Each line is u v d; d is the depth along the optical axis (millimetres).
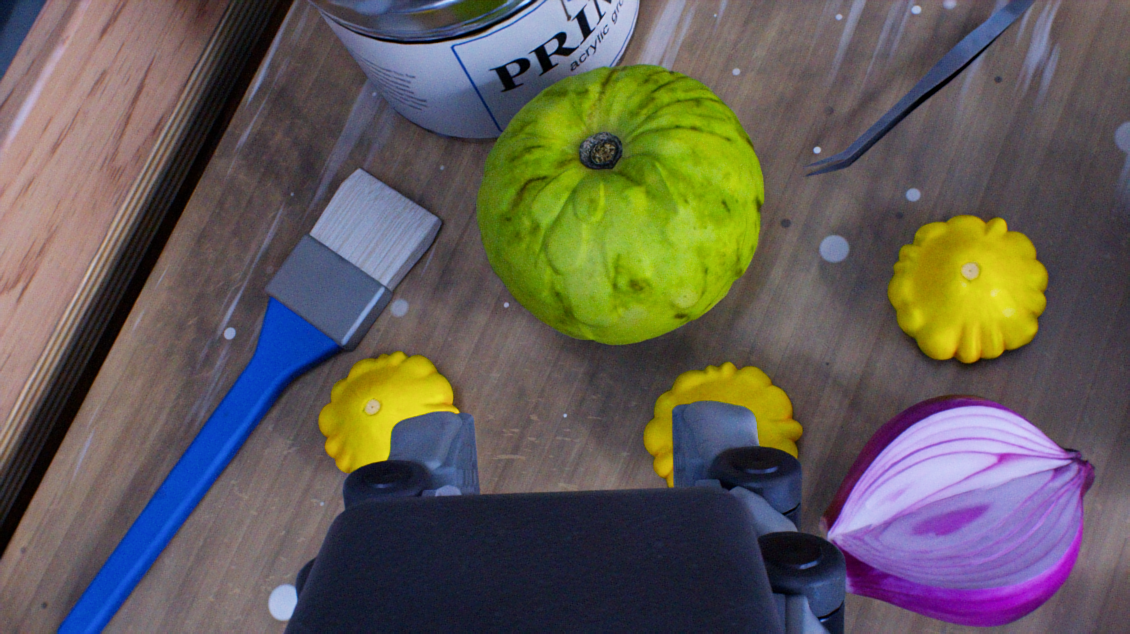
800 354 422
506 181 388
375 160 488
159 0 495
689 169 372
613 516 82
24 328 487
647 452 424
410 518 83
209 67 538
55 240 486
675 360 432
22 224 467
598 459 427
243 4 545
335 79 506
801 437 413
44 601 461
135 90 500
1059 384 398
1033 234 416
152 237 541
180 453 467
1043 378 400
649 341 436
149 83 506
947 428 348
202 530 455
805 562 138
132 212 523
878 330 418
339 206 474
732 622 68
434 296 463
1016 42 439
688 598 71
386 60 426
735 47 466
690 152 372
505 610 71
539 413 438
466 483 179
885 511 356
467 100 443
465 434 184
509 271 388
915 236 410
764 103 455
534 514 83
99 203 503
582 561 76
